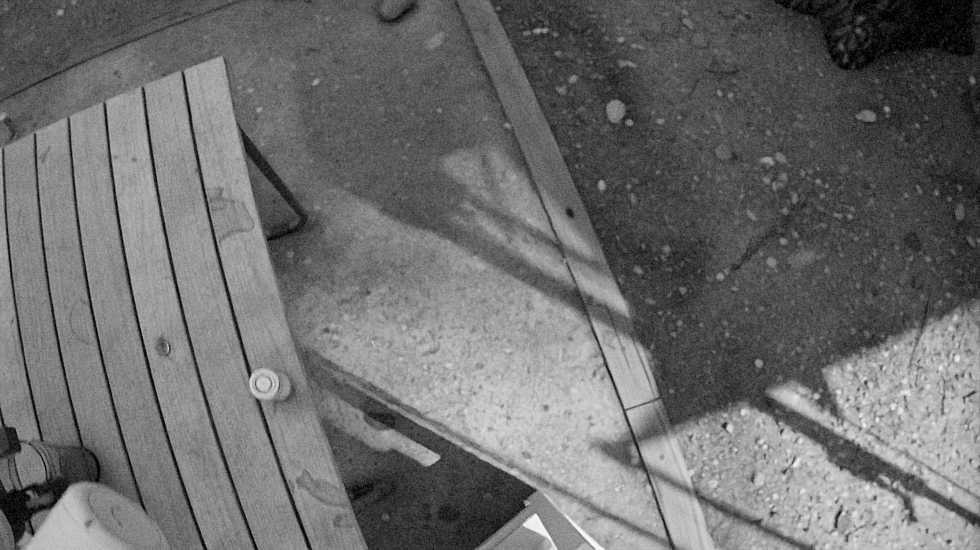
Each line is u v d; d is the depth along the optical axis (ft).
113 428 2.718
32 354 2.786
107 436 2.709
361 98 5.570
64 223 2.933
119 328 2.820
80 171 2.994
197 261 2.891
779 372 5.079
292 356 2.802
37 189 2.986
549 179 5.399
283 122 5.521
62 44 5.788
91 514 1.399
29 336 2.805
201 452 2.704
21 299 2.846
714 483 4.889
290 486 2.679
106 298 2.851
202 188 2.977
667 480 4.877
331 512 2.657
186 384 2.769
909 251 5.319
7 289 2.856
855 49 5.547
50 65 5.697
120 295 2.854
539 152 5.451
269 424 2.736
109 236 2.917
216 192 2.964
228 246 2.907
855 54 5.584
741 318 5.189
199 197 2.959
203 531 2.625
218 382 2.773
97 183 2.979
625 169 5.450
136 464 2.684
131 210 2.946
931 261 5.307
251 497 2.665
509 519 4.828
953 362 5.099
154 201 2.956
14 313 2.831
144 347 2.830
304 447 2.717
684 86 5.638
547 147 5.462
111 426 2.720
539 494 4.562
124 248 2.938
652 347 5.120
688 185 5.426
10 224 2.933
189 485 2.670
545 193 5.373
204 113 3.057
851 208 5.398
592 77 5.643
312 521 2.647
